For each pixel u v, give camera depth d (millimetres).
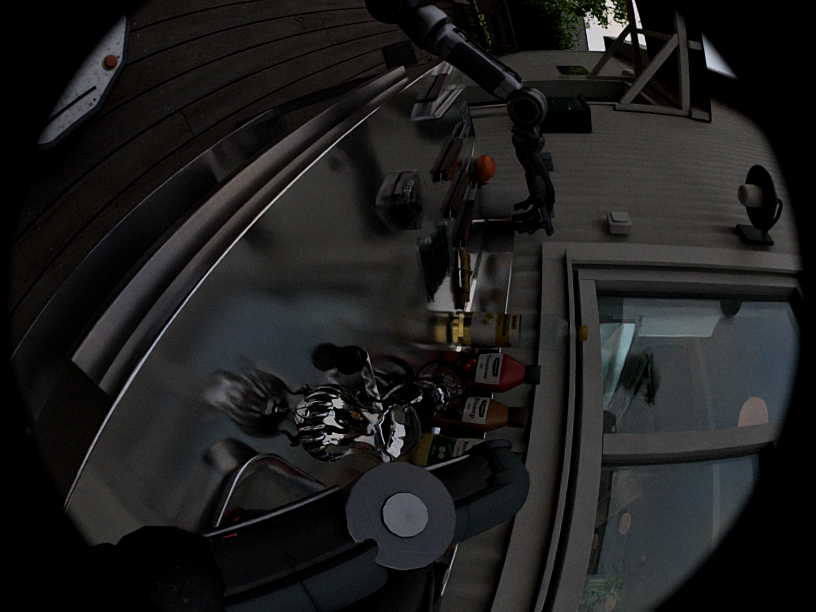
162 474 166
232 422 229
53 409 181
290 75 1423
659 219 1012
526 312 905
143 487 150
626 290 909
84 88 419
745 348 1410
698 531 1363
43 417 177
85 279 548
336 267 358
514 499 62
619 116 1820
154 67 765
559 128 1731
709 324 937
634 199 1129
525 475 66
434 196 645
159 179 900
